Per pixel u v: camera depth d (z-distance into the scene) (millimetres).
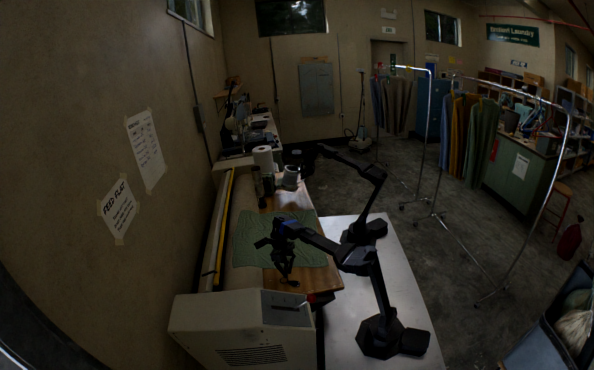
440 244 2075
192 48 1588
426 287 1695
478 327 1239
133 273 626
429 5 3228
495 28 2908
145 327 597
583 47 1485
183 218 1164
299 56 3661
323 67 3755
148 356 549
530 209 1936
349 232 1254
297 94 4004
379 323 697
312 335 700
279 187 1494
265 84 3842
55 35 287
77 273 382
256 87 3847
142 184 790
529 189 1876
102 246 504
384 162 3770
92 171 502
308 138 4452
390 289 983
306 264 946
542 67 2162
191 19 1930
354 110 4276
